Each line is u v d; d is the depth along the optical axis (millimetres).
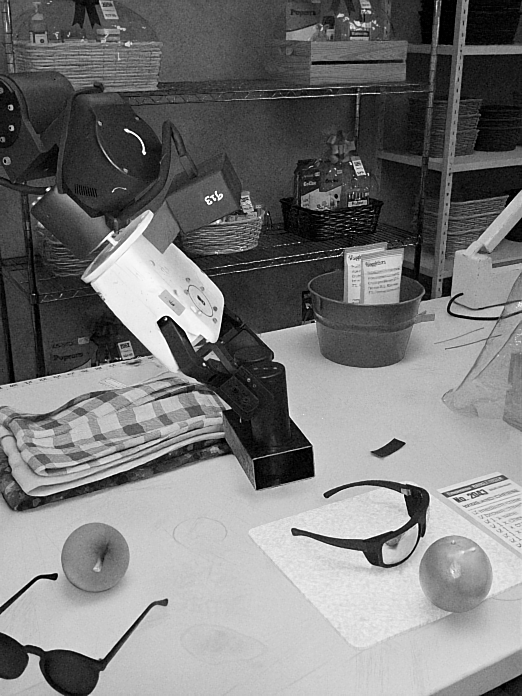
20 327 2947
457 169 3134
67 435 1158
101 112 564
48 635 839
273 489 1103
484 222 3448
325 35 2852
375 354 1476
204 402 1291
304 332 1658
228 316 700
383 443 1225
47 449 1103
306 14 2899
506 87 3736
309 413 1317
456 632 847
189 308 614
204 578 927
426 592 854
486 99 3699
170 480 1123
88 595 898
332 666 802
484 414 1317
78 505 1064
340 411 1324
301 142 3286
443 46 3009
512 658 825
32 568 942
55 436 1155
